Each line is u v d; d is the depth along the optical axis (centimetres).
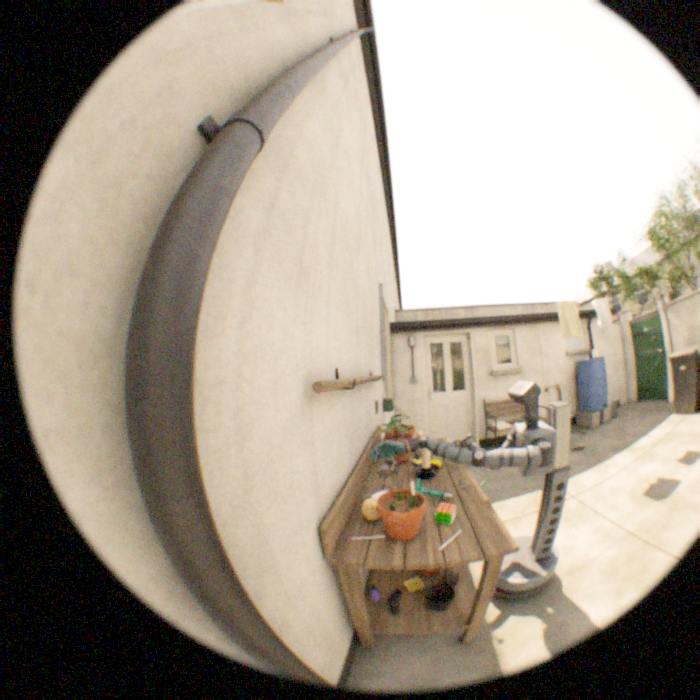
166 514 5.6
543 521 59.1
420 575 57.9
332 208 77.0
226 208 16.5
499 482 179.8
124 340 9.9
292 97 23.9
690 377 97.6
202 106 12.8
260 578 13.7
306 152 49.7
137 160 7.7
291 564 22.5
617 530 41.2
